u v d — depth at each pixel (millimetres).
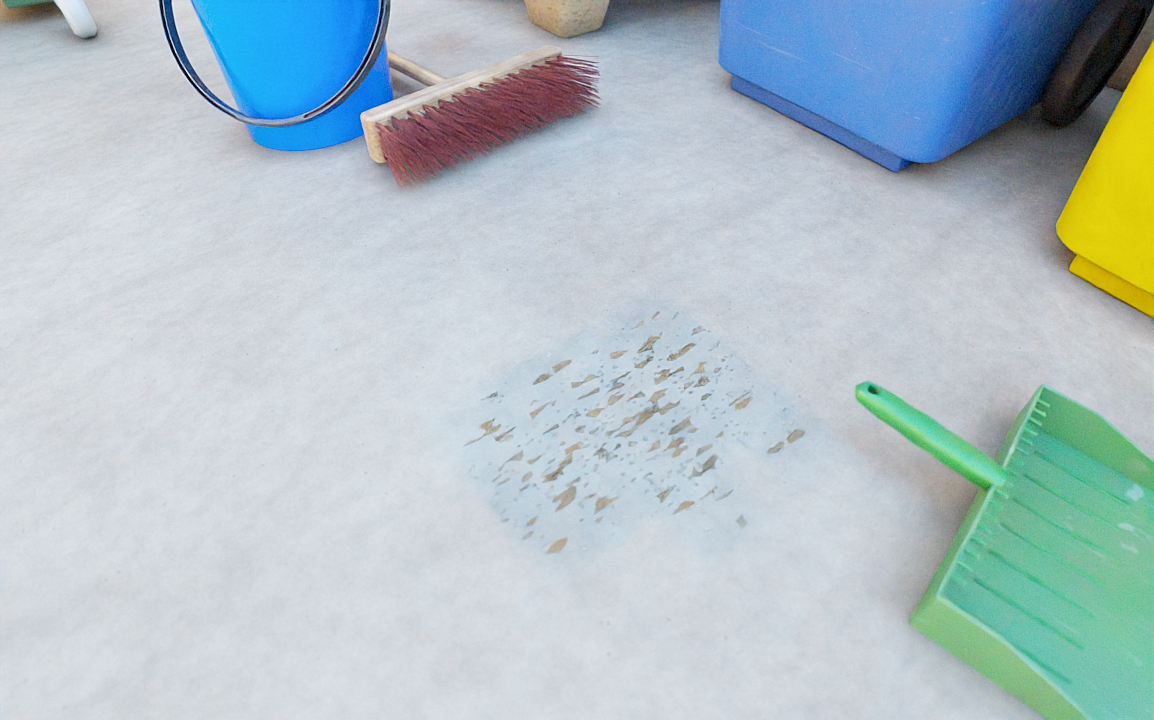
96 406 564
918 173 829
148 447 534
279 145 852
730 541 484
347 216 753
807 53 817
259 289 669
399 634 436
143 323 636
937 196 793
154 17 1236
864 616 444
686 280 677
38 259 708
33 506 494
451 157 806
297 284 673
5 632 427
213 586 454
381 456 533
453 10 1208
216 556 470
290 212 761
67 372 591
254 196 785
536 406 568
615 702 408
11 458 524
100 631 429
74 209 776
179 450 533
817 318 642
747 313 645
